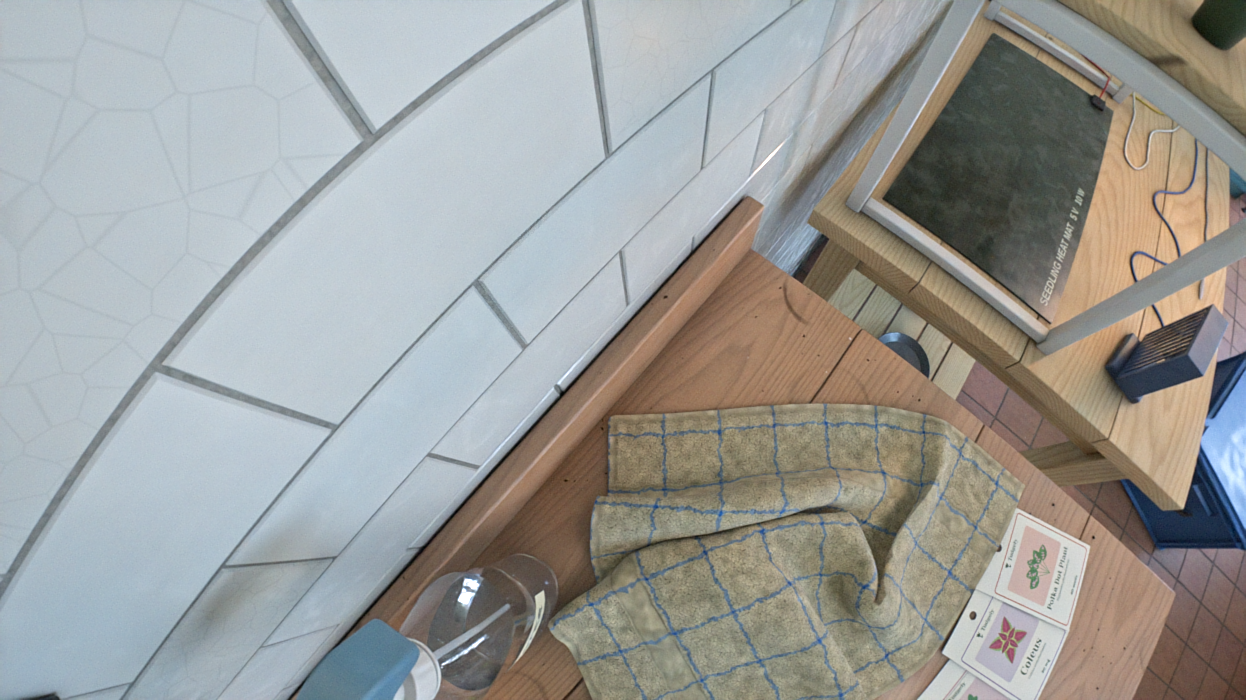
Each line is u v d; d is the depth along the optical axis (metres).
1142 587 0.301
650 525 0.327
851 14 0.299
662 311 0.348
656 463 0.375
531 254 0.189
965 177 0.482
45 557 0.074
